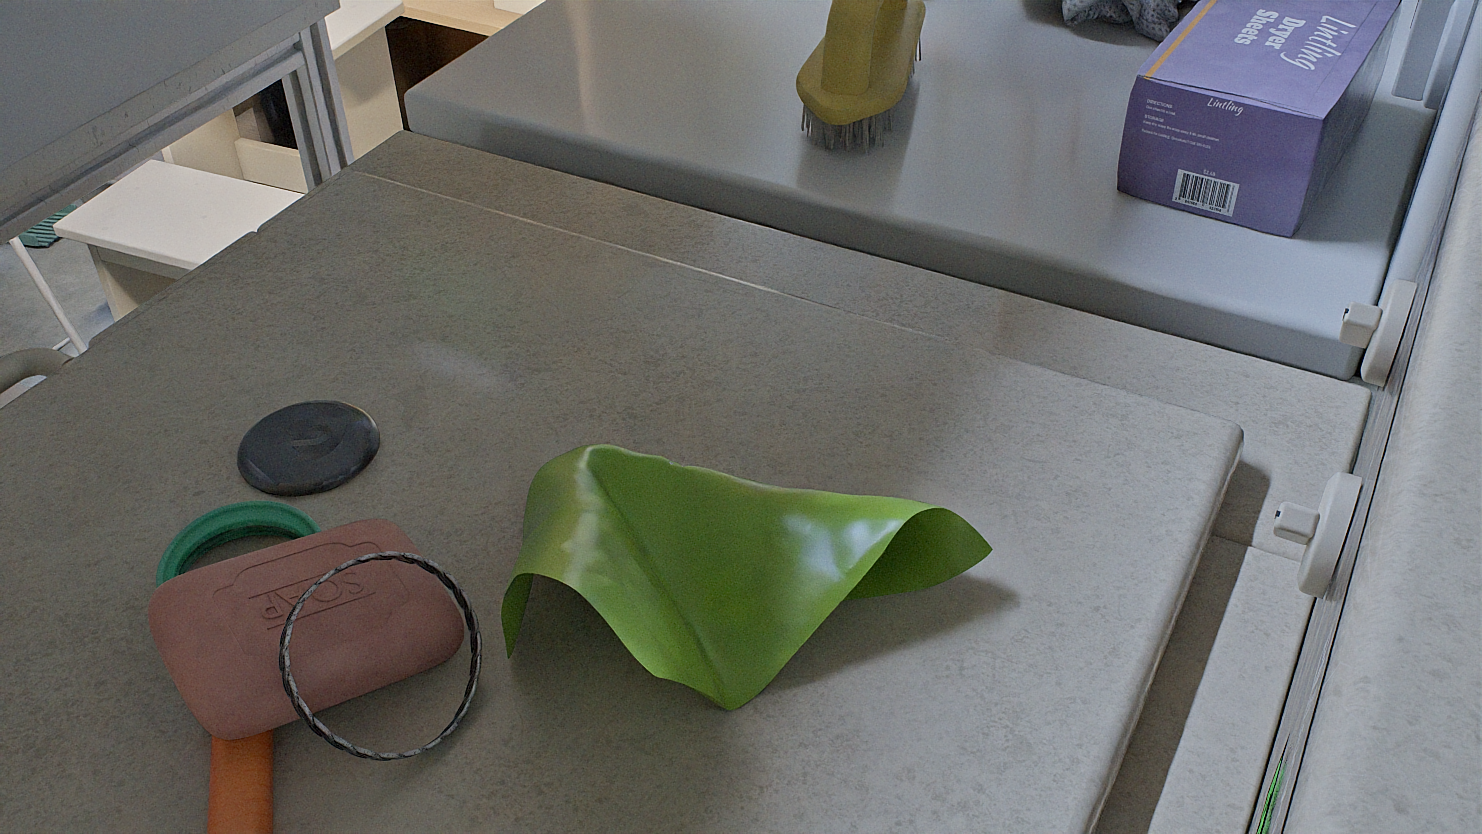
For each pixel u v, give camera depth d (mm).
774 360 619
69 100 940
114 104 974
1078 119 834
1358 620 307
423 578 484
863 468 563
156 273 2043
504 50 921
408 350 629
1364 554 327
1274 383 636
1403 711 281
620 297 659
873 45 834
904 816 437
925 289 699
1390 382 476
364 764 455
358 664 455
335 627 458
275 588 463
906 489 553
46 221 2508
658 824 436
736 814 438
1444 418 353
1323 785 272
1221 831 456
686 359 621
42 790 449
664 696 475
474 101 865
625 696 475
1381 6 785
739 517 515
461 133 871
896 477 558
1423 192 614
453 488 558
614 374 613
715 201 804
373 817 440
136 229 2019
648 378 611
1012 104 850
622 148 819
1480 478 334
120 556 531
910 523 510
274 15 1085
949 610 503
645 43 925
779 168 795
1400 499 333
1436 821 262
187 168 2155
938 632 495
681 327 640
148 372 620
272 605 457
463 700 470
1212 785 470
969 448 571
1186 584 517
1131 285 706
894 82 796
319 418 583
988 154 803
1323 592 432
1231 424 581
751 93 867
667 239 739
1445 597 305
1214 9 785
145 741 464
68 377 618
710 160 803
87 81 949
